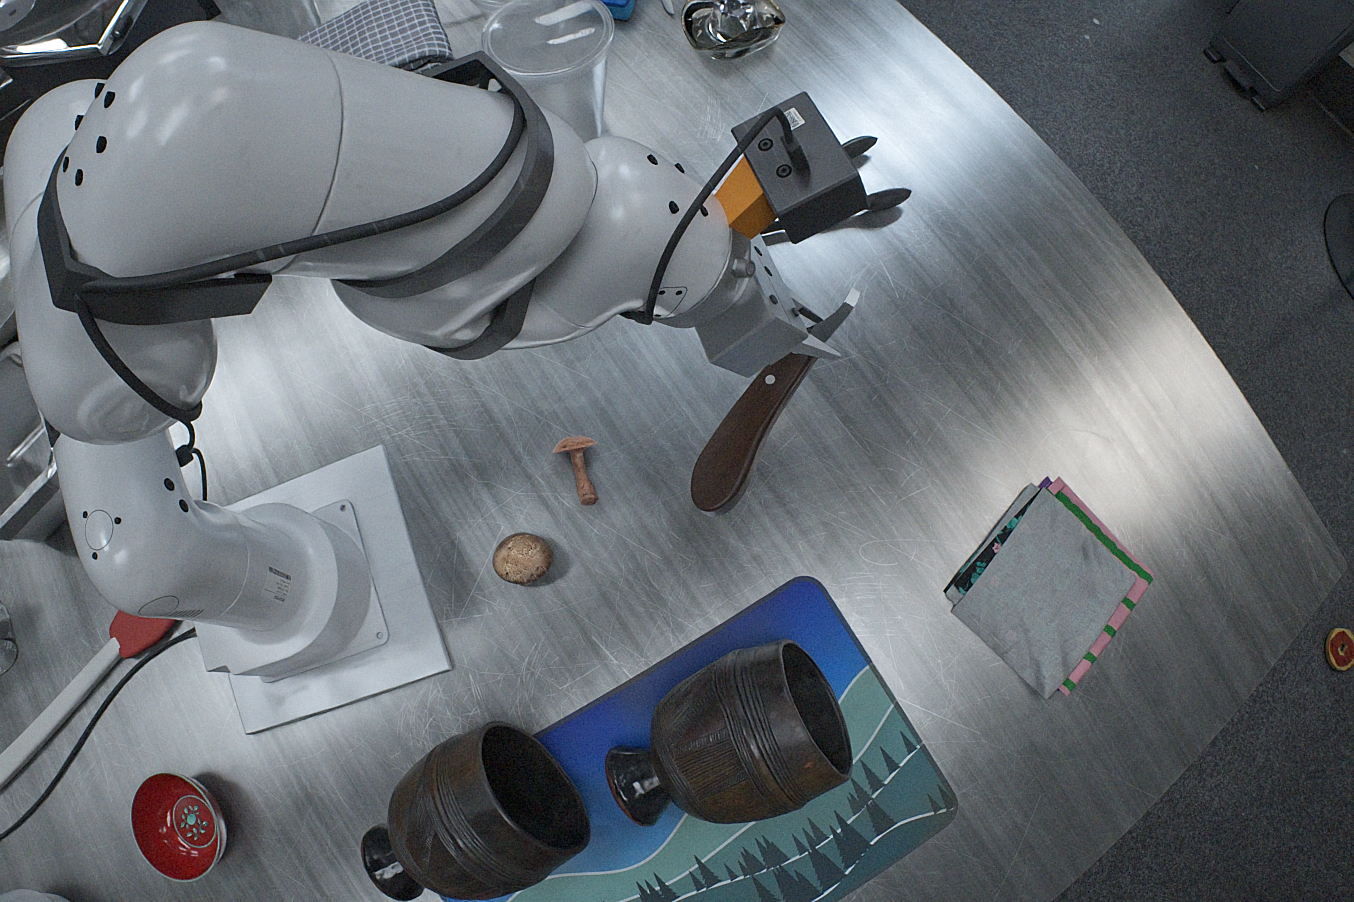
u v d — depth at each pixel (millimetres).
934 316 690
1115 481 643
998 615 601
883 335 684
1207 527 627
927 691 595
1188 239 1702
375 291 273
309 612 534
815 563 627
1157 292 700
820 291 697
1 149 842
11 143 228
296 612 526
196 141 168
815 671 566
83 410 212
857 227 717
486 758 558
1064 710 585
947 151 745
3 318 709
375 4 734
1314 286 1671
